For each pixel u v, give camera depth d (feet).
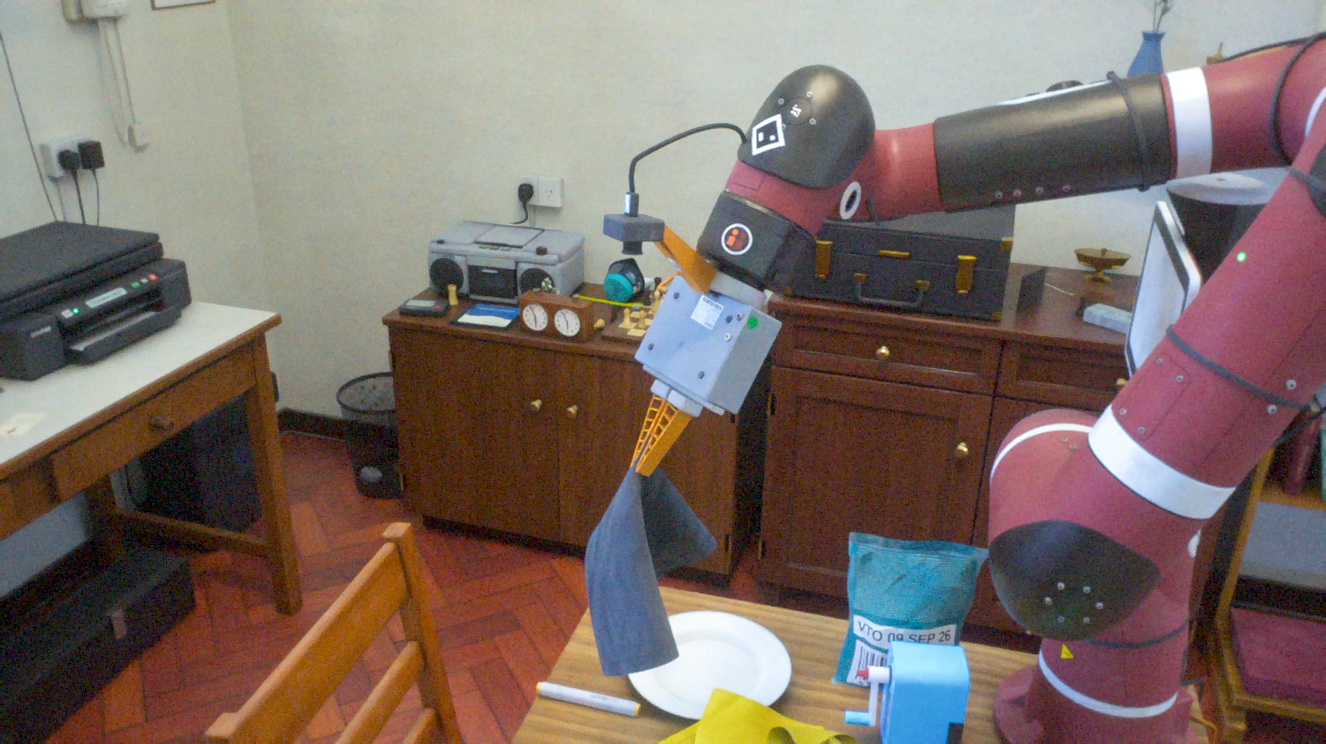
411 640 4.287
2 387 6.308
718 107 8.421
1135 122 2.835
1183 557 3.400
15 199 7.672
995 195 3.035
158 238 7.395
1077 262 8.033
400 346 8.602
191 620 8.225
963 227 7.007
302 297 10.396
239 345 7.104
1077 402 6.967
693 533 2.991
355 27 9.123
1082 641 3.539
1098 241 7.930
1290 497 7.485
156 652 7.879
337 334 10.437
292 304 10.466
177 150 9.100
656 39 8.367
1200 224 2.985
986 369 7.069
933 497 7.575
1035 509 2.876
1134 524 2.659
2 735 6.423
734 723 3.750
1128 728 3.554
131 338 6.846
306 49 9.348
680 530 2.996
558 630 8.181
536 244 8.779
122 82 8.442
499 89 8.934
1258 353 2.436
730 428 7.957
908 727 3.610
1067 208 7.908
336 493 9.972
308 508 9.724
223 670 7.709
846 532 7.901
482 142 9.168
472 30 8.808
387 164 9.538
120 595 7.678
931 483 7.538
